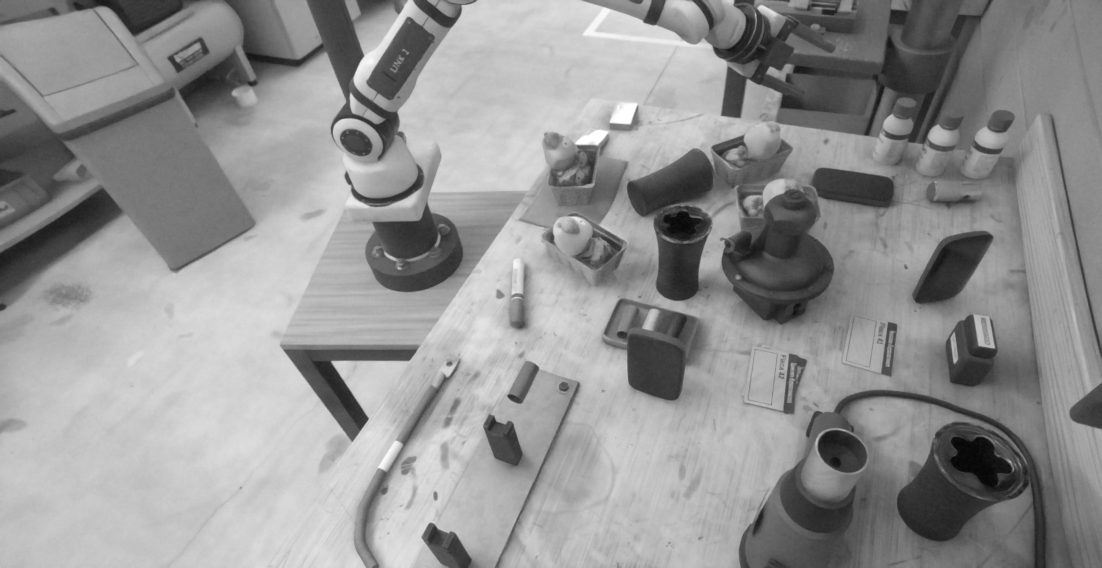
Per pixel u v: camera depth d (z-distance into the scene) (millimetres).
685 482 646
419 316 1021
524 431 696
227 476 1685
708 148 1047
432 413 730
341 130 866
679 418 697
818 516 444
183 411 1847
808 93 2157
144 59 1921
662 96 2838
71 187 2415
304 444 1734
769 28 745
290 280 2200
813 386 712
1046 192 800
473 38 3418
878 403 690
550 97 2920
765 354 745
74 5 2552
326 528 645
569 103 2869
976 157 909
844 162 988
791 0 1268
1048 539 580
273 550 1533
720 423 689
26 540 1619
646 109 1148
